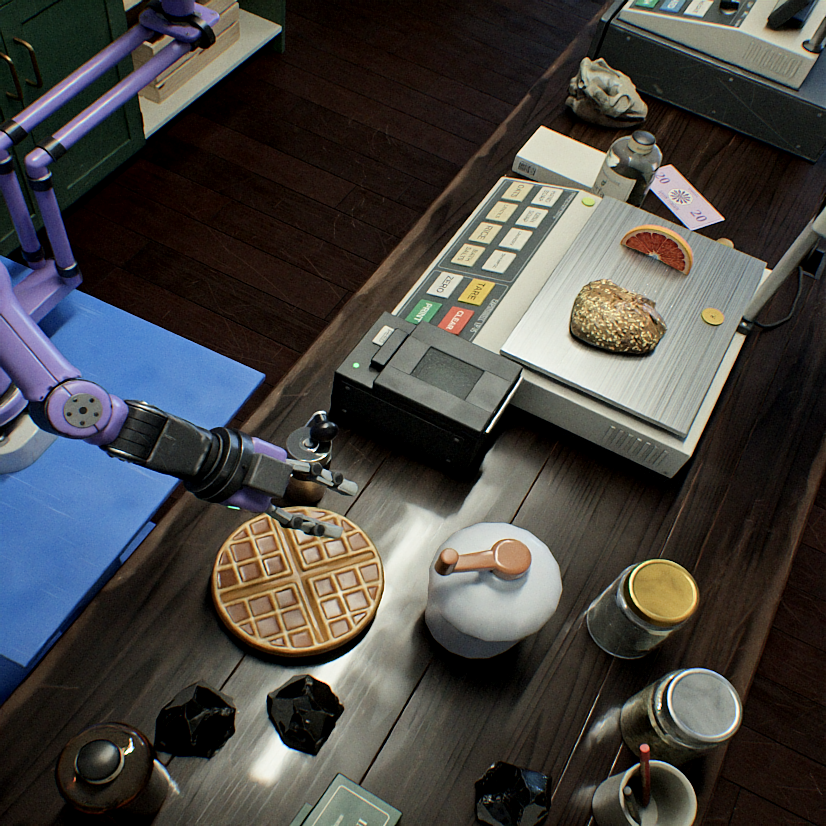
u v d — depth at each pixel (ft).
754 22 4.705
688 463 3.769
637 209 4.036
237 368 3.567
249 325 7.521
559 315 3.619
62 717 2.876
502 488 3.575
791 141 4.946
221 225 8.097
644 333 3.497
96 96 7.167
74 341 3.529
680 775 2.757
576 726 3.092
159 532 3.268
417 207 8.578
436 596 2.837
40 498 3.147
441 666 3.142
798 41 4.664
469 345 3.427
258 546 3.163
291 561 3.160
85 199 8.039
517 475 3.618
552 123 4.890
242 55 8.922
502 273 3.816
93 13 6.648
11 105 6.359
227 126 8.829
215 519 3.328
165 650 3.038
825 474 7.510
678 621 2.927
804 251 3.377
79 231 7.824
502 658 3.189
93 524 3.122
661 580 3.001
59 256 3.184
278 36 9.401
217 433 2.489
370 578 3.156
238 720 2.946
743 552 3.568
